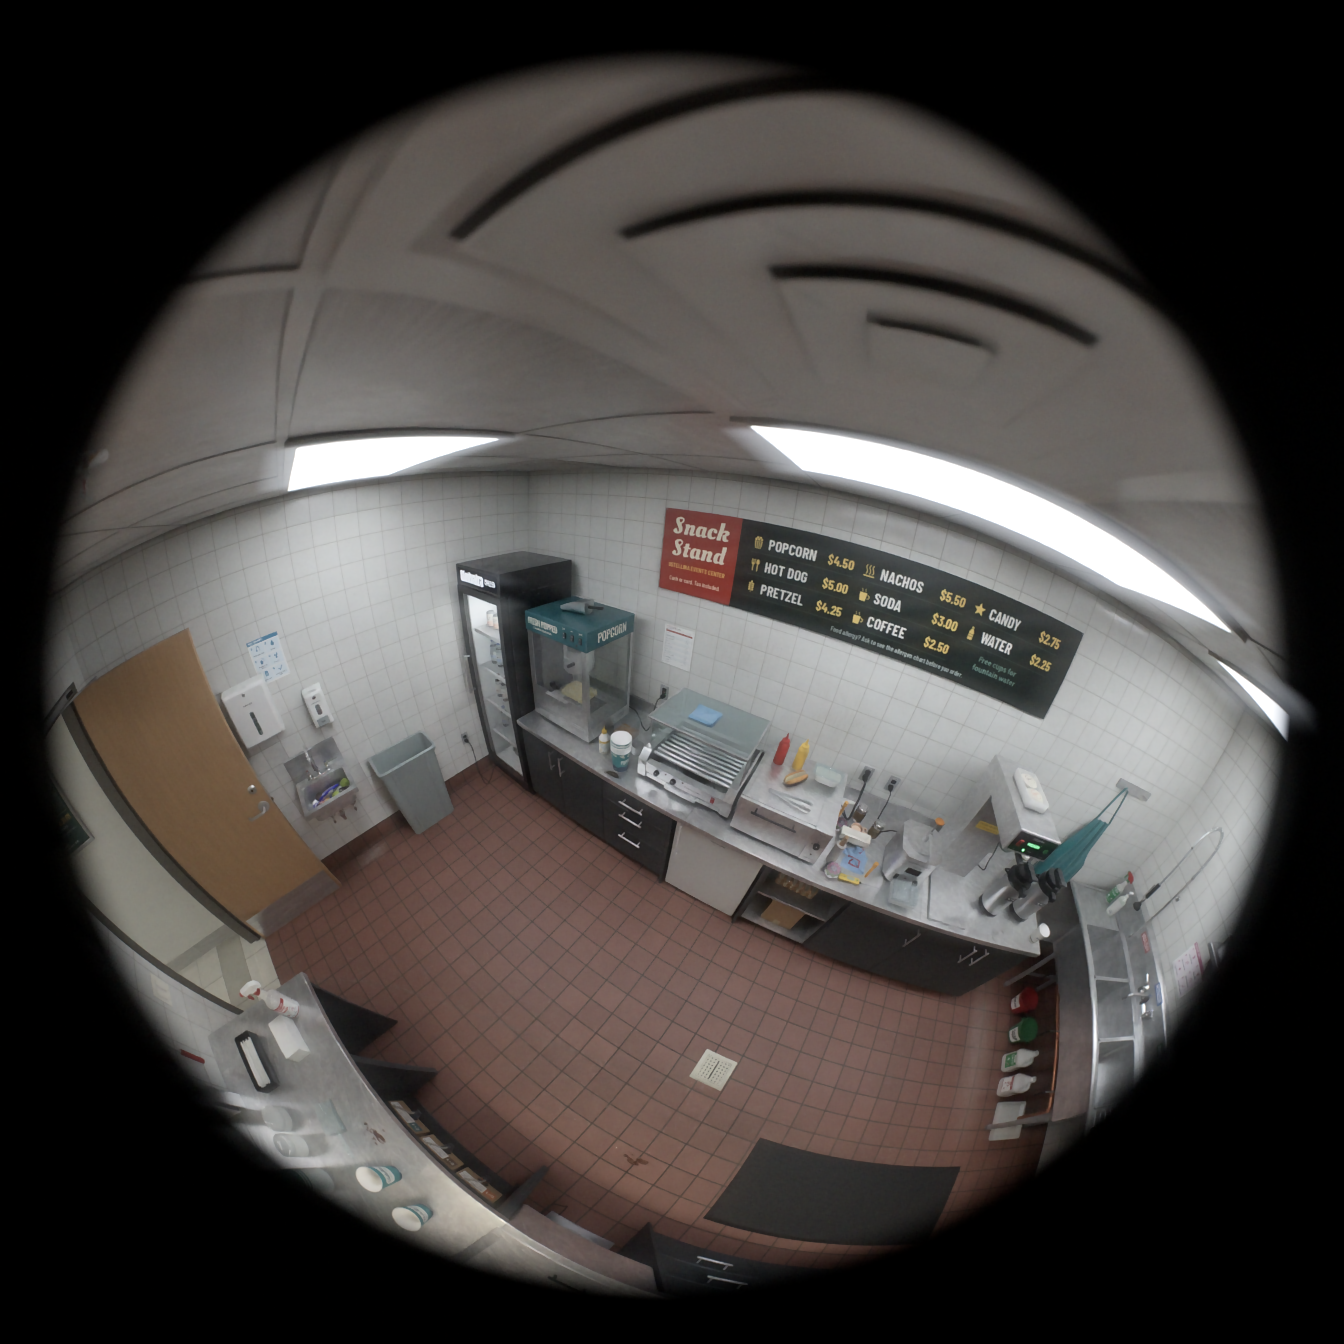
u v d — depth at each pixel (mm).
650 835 2058
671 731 2135
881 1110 698
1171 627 390
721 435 709
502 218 60
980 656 1272
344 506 1344
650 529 2047
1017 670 1169
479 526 2231
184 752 623
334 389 216
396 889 1779
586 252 105
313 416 268
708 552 1887
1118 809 820
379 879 1794
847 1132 630
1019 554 1018
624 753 1959
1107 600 767
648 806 1943
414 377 269
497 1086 867
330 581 1431
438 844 2219
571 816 2555
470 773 2893
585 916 1970
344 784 1652
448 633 2323
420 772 2132
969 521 930
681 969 1702
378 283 81
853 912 1420
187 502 296
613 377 366
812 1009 1418
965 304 72
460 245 72
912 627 1436
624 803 2065
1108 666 832
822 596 1641
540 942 1747
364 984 1102
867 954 1470
